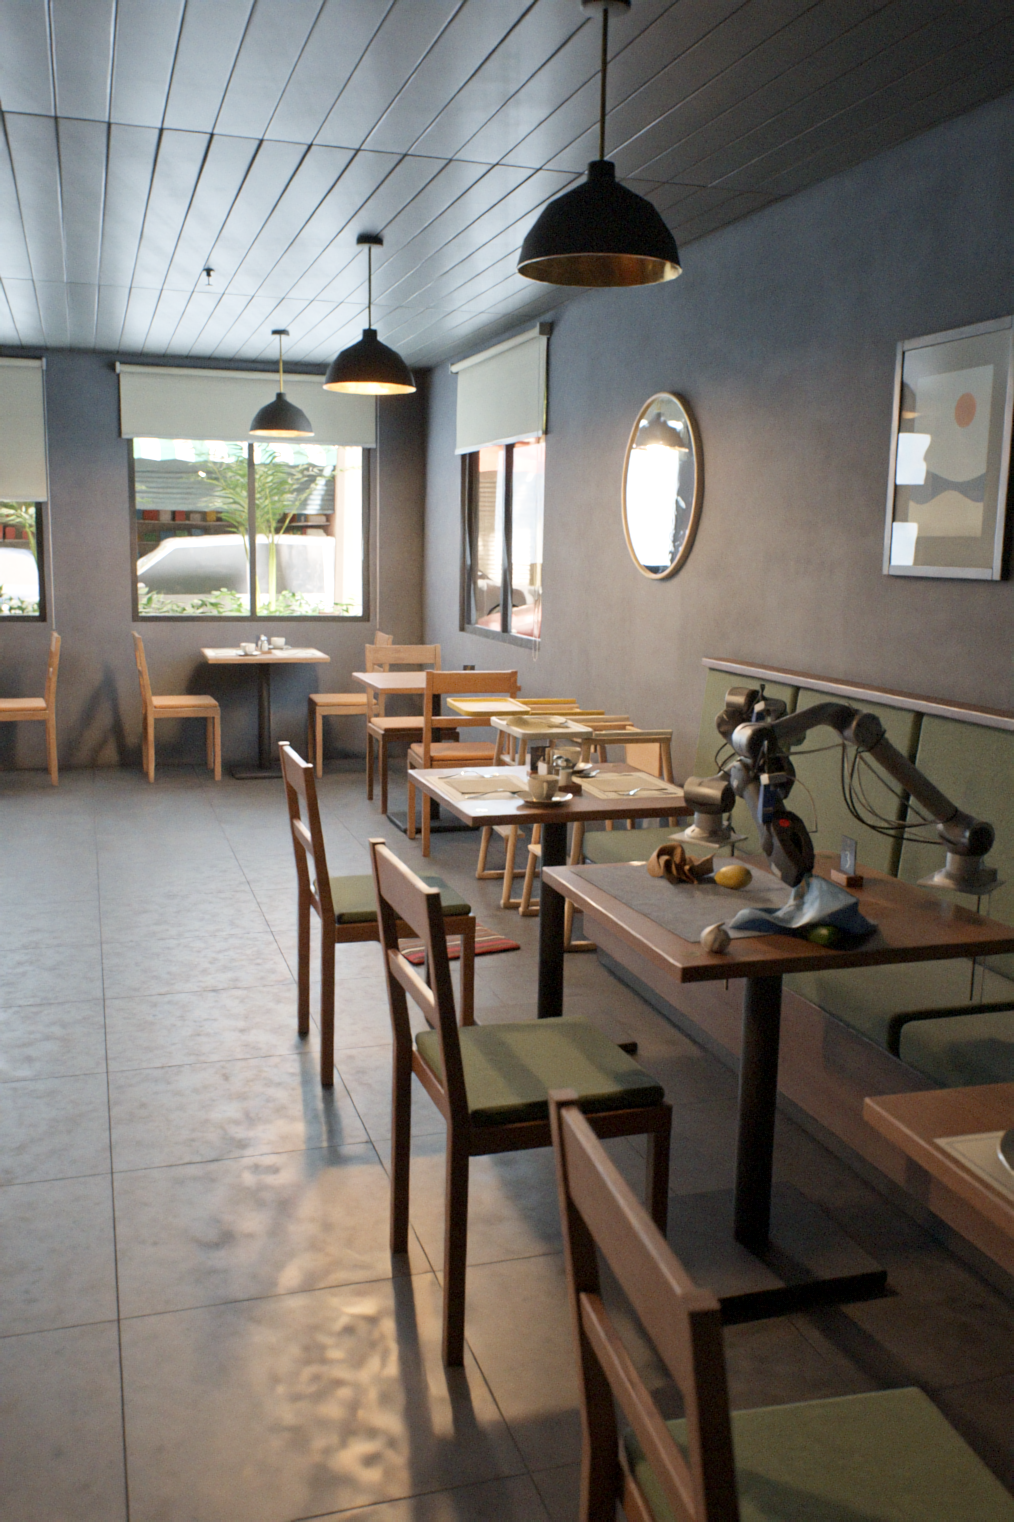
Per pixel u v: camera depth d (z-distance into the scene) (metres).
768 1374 2.321
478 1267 2.647
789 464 4.164
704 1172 3.066
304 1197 2.915
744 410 4.433
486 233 4.659
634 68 3.022
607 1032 3.852
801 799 3.926
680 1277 1.054
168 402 8.050
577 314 5.876
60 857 5.948
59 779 7.844
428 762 6.021
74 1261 2.642
